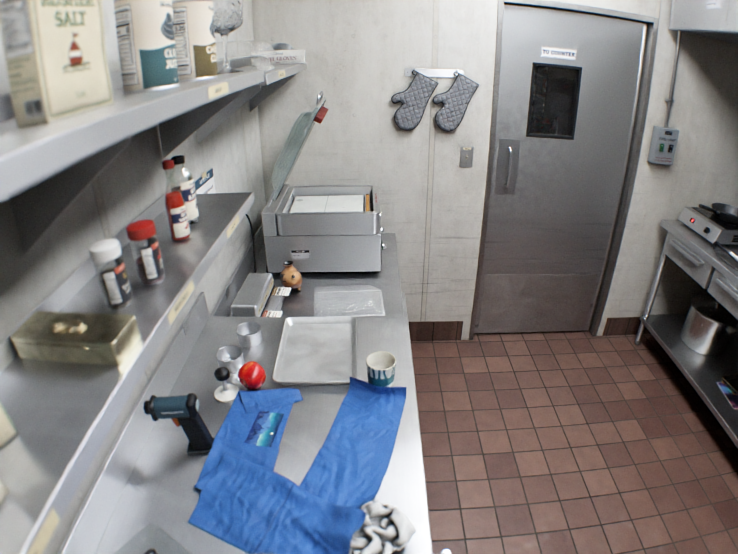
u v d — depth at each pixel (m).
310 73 2.178
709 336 2.313
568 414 2.330
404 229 2.591
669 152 2.285
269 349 1.414
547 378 2.601
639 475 1.924
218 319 1.559
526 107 2.296
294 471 1.003
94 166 0.595
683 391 2.418
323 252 2.038
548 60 2.172
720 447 2.005
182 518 0.868
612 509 1.775
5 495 0.397
